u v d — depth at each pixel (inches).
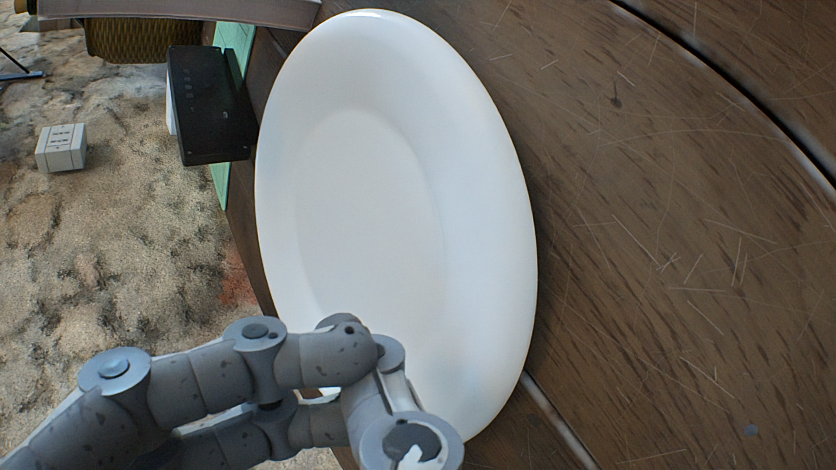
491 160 4.23
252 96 13.23
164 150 21.02
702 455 3.16
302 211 10.08
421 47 4.77
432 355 6.27
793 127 2.26
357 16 5.80
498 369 4.58
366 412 2.65
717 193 3.03
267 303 15.21
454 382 5.42
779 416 2.42
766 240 2.64
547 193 4.71
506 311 4.36
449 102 4.54
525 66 4.61
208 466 2.40
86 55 23.52
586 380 4.54
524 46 4.55
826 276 2.09
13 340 8.76
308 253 10.18
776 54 2.20
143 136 20.90
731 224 2.94
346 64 6.58
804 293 2.30
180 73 12.09
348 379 2.97
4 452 5.87
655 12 3.13
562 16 4.02
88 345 10.87
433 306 6.44
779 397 2.45
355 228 8.02
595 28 3.73
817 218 2.15
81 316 11.43
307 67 7.62
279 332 2.98
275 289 11.16
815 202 2.16
